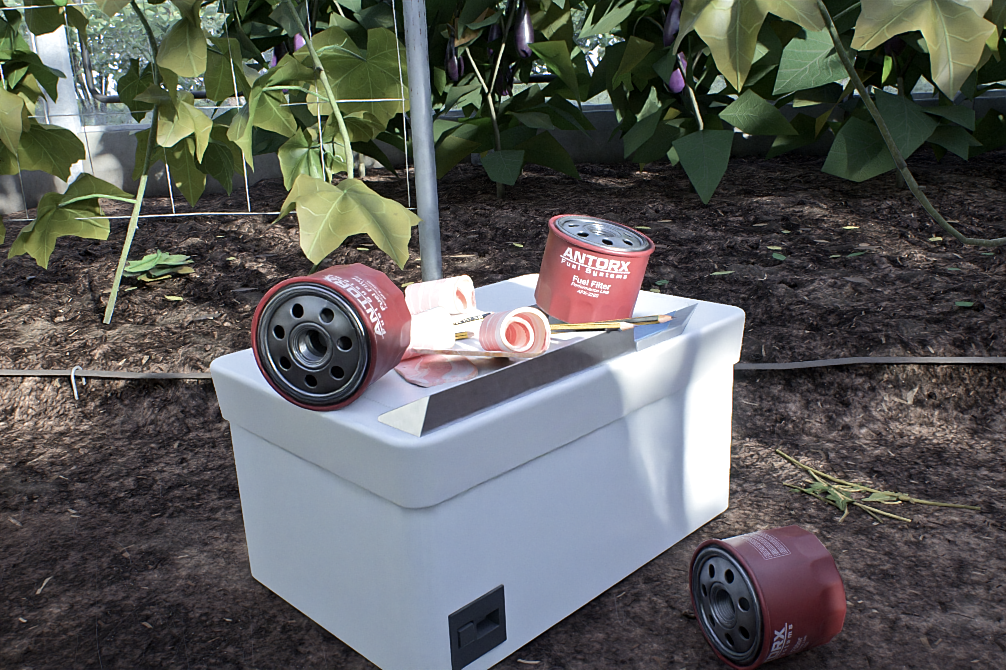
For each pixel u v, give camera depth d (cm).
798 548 67.2
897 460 102.7
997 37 105.7
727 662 68.5
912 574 79.3
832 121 357.2
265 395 70.7
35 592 83.1
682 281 159.1
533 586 70.9
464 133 278.1
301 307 64.8
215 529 93.2
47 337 138.6
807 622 65.0
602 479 75.1
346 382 63.7
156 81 137.4
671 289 151.1
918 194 125.1
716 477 89.1
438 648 64.6
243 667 70.7
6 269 200.4
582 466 72.7
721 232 201.2
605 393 72.1
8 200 363.0
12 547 91.8
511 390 64.8
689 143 248.0
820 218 208.1
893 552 83.2
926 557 82.0
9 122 137.2
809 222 208.1
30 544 92.2
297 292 62.8
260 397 71.5
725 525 89.3
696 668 68.5
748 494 95.9
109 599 81.2
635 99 283.8
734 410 114.3
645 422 78.2
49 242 148.1
